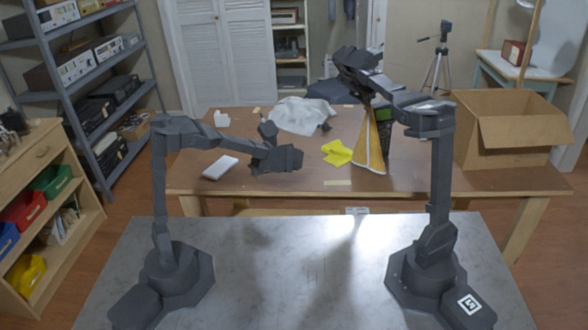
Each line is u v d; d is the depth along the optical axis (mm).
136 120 3015
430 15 2569
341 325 705
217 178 1139
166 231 725
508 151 1039
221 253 900
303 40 3586
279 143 1312
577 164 2376
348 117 1453
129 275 850
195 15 2809
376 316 715
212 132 672
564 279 1567
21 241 1559
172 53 2970
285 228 963
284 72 3828
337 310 736
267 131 882
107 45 2408
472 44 2659
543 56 2327
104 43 2380
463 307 653
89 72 2192
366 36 2413
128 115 3120
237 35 2899
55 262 1813
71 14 1961
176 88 3198
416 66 2836
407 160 1161
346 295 767
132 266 875
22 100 1938
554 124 939
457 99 1091
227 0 2715
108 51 2407
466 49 2691
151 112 3154
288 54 3293
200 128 672
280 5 3388
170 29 2838
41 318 1601
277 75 3858
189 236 960
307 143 1298
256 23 2810
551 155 2375
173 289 766
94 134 2215
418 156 1176
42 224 1673
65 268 1853
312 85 2695
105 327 722
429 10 2547
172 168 1220
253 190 1084
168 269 750
